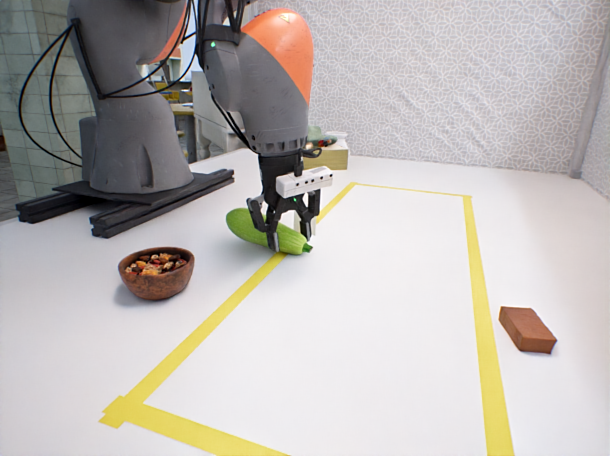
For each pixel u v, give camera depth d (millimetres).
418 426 365
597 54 1285
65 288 580
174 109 3285
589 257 739
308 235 712
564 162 1415
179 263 586
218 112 2290
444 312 548
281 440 347
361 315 535
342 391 403
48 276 613
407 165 1508
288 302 561
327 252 727
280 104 571
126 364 432
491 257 727
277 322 514
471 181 1289
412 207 1003
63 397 386
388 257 714
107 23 777
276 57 540
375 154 1637
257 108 575
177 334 485
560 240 817
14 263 651
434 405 389
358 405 387
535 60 1347
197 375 419
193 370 426
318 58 1590
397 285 617
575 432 364
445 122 1506
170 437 346
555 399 401
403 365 443
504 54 1371
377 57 1514
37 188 2340
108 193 884
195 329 495
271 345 470
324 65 1591
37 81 2077
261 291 588
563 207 1041
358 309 549
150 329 493
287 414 374
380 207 996
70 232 783
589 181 1278
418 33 1440
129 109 852
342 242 774
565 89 1344
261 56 537
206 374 421
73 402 380
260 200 650
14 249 702
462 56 1416
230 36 532
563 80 1338
